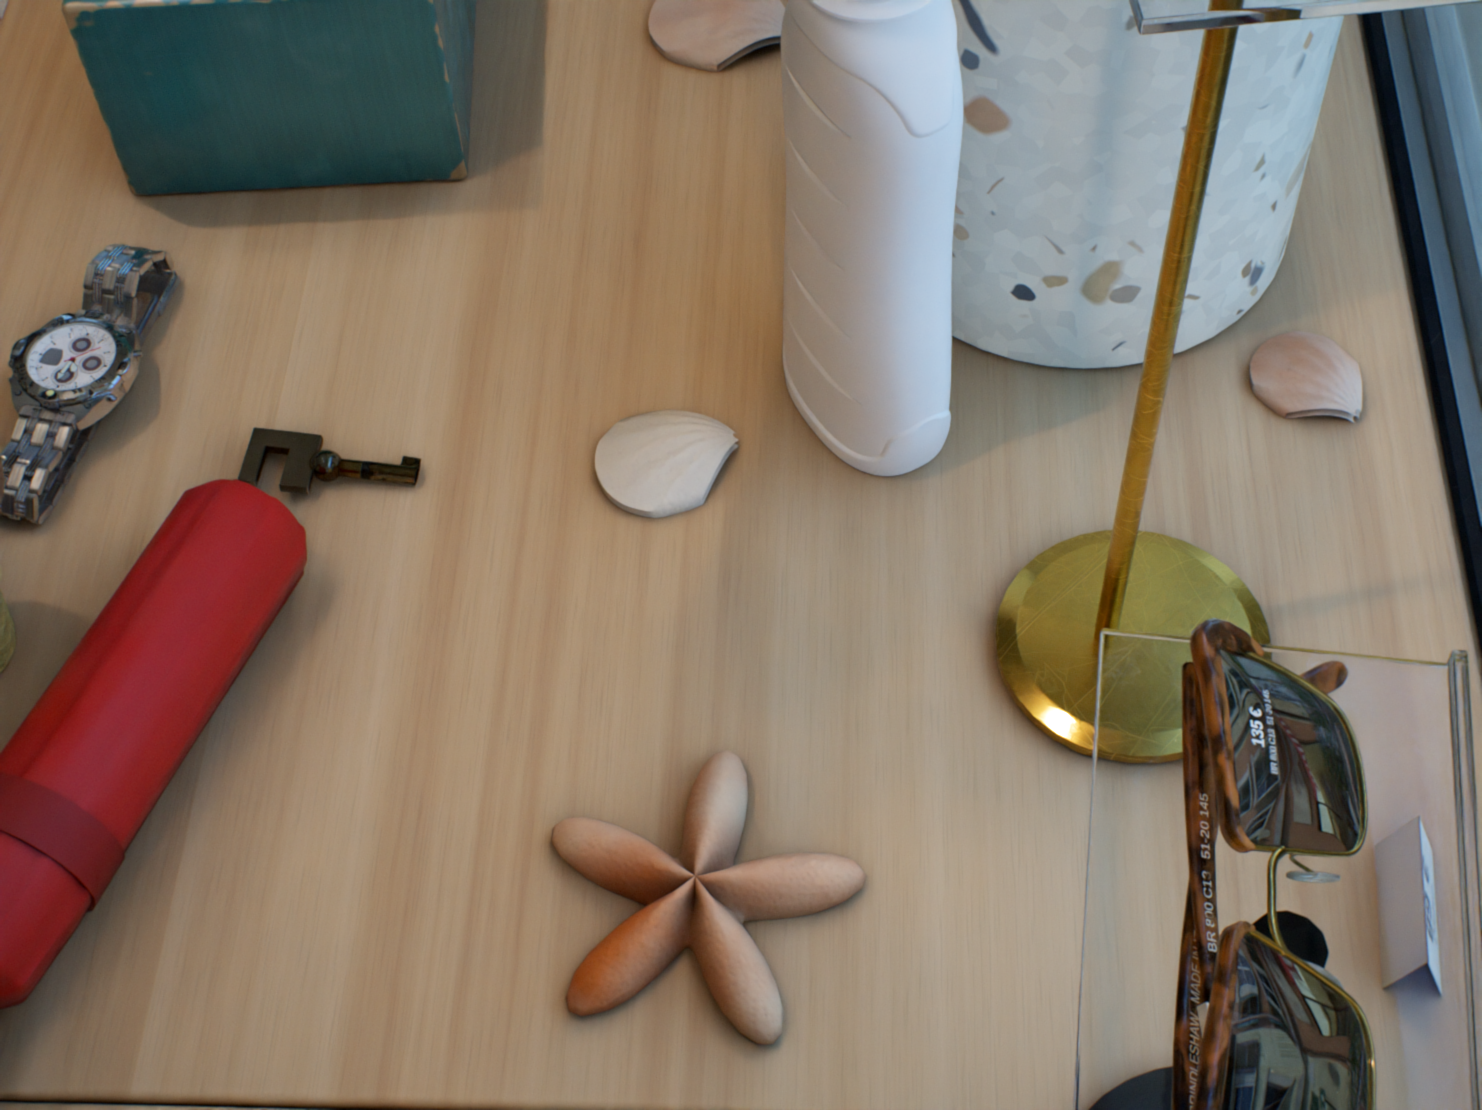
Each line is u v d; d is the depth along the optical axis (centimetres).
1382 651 73.4
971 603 75.2
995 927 68.0
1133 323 78.9
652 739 72.4
